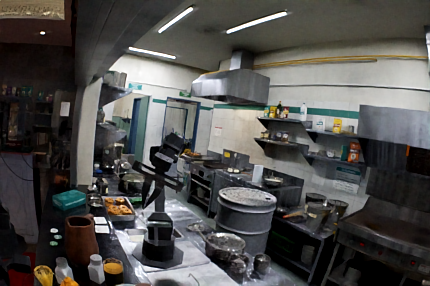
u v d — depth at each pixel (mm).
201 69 6480
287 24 2785
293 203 3253
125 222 1456
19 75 3899
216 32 3540
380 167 2204
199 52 4835
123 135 1945
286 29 2958
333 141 2953
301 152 3204
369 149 2284
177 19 3013
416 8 1299
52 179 2319
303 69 3420
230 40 3843
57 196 1101
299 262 2409
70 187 1449
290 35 3141
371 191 2396
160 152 655
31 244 1941
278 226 3155
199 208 4450
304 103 3234
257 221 2323
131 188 2064
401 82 2099
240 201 2432
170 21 3160
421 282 1401
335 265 2565
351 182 2654
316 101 3212
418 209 1821
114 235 981
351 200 2638
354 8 1871
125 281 675
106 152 3223
